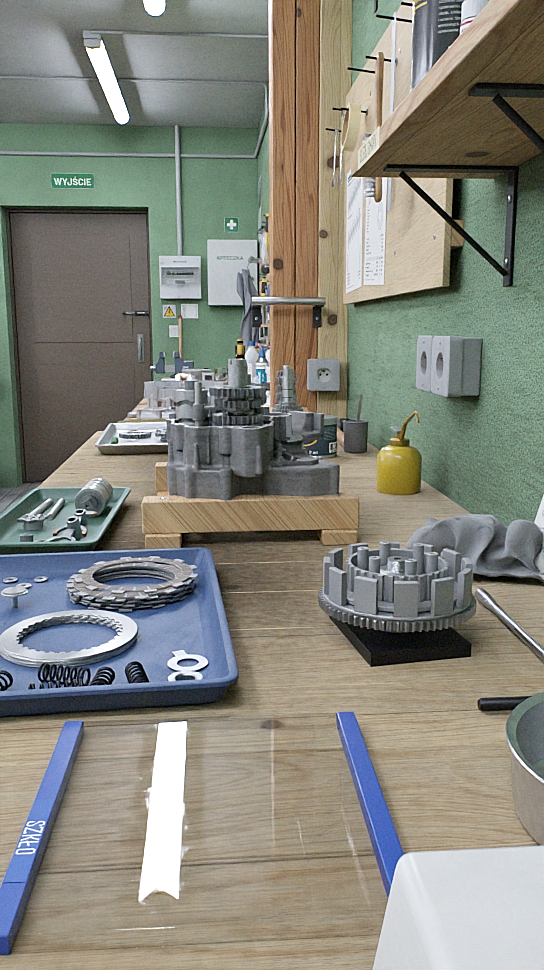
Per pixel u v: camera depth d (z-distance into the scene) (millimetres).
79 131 5673
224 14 3693
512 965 262
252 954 359
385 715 580
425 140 881
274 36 2104
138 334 6130
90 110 5303
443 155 957
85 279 6023
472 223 1200
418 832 445
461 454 1272
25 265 5972
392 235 1572
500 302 1092
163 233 5850
